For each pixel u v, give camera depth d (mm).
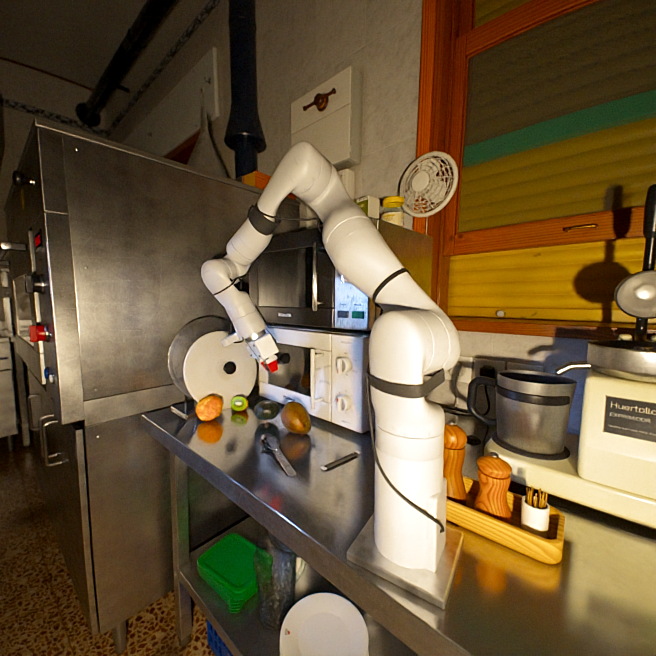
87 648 1077
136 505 1037
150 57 2480
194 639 1118
